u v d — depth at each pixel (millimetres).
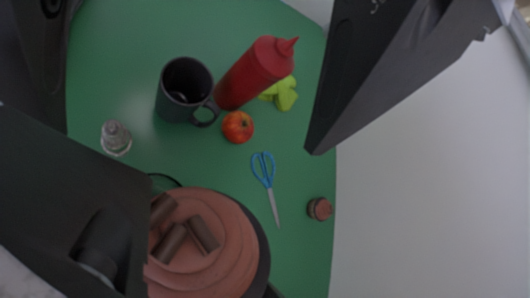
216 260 59
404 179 441
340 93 53
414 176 420
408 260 377
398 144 473
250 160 477
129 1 382
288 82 550
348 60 50
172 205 60
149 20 404
